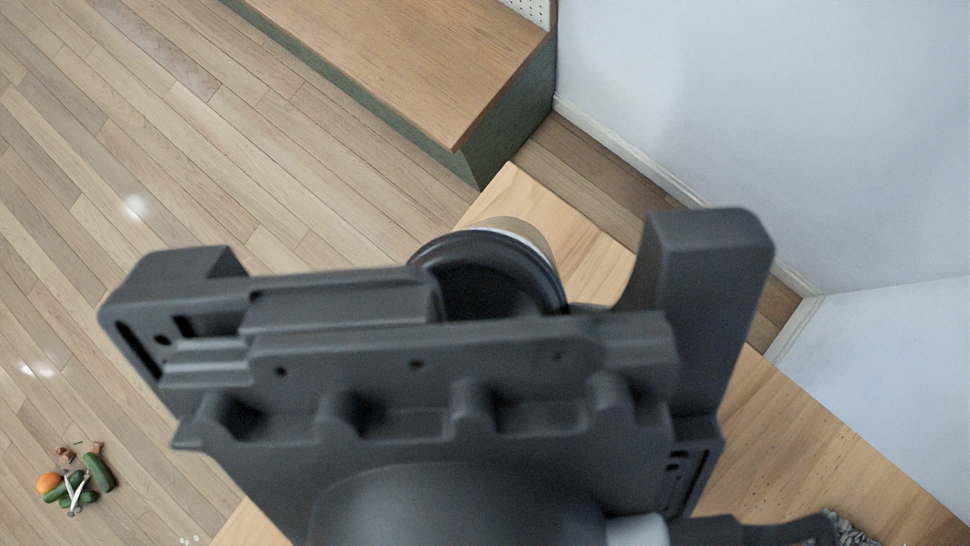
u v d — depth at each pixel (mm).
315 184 1503
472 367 73
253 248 1504
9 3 1715
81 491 1458
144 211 1555
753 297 90
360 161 1496
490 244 178
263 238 1503
